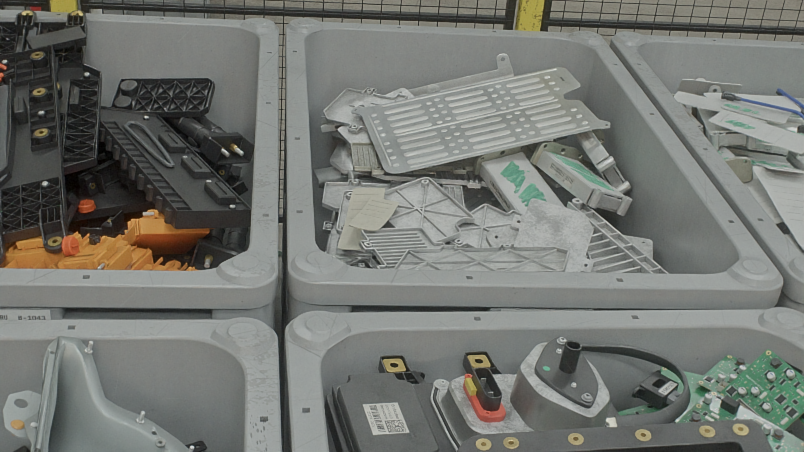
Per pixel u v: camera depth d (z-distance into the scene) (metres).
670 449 1.141
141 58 2.588
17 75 2.266
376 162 2.380
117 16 2.561
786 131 2.404
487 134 2.360
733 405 1.434
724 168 2.080
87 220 2.218
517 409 1.355
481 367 1.376
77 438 1.422
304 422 1.328
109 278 1.574
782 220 2.160
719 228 1.879
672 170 2.104
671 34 5.297
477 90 2.552
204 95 2.448
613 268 2.017
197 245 1.966
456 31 2.661
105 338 1.449
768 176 2.271
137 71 2.603
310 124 2.695
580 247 1.966
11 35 2.432
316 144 2.741
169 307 1.588
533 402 1.321
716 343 1.609
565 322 1.568
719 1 5.863
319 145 2.748
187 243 2.035
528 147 2.444
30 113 2.146
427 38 2.649
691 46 2.737
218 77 2.630
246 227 2.156
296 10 2.744
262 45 2.467
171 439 1.387
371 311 1.671
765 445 1.134
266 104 2.174
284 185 2.757
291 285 1.634
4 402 1.479
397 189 2.247
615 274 1.698
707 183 2.015
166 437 1.388
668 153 2.129
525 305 1.666
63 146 2.185
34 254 1.852
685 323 1.591
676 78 2.776
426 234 2.072
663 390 1.484
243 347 1.439
